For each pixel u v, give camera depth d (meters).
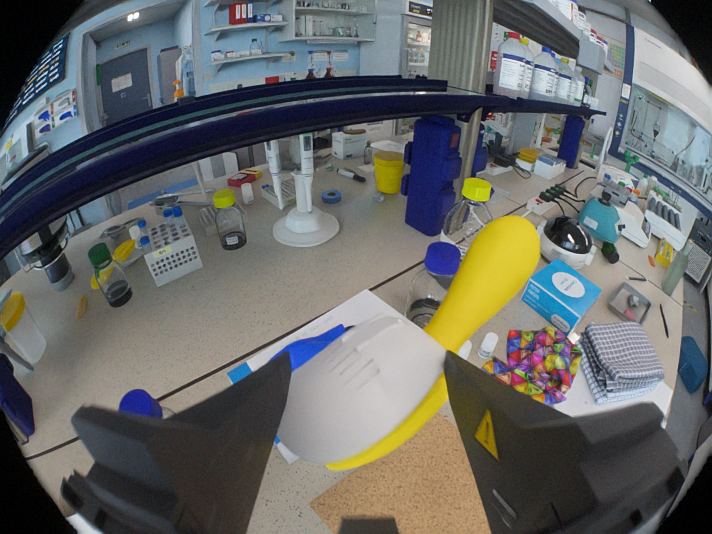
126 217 0.884
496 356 0.517
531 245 0.156
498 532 0.065
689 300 1.910
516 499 0.061
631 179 1.135
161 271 0.639
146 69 4.035
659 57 1.389
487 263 0.153
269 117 0.279
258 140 0.365
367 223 0.853
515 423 0.067
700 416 0.973
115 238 0.764
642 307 0.606
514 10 0.594
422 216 0.793
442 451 0.383
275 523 0.296
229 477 0.068
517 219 0.166
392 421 0.100
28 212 0.149
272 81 2.615
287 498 0.326
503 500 0.066
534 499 0.054
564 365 0.448
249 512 0.075
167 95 3.969
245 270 0.681
